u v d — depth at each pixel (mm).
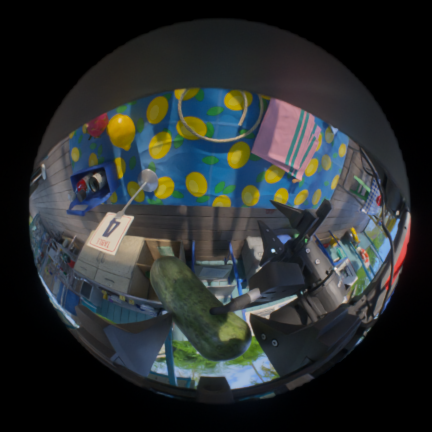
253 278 111
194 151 299
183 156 303
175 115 233
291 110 230
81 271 658
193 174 337
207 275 1473
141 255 1237
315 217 118
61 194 761
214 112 242
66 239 1157
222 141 284
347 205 1613
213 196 385
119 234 158
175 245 1484
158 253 1565
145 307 769
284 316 104
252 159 327
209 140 279
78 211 178
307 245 131
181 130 260
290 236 1795
